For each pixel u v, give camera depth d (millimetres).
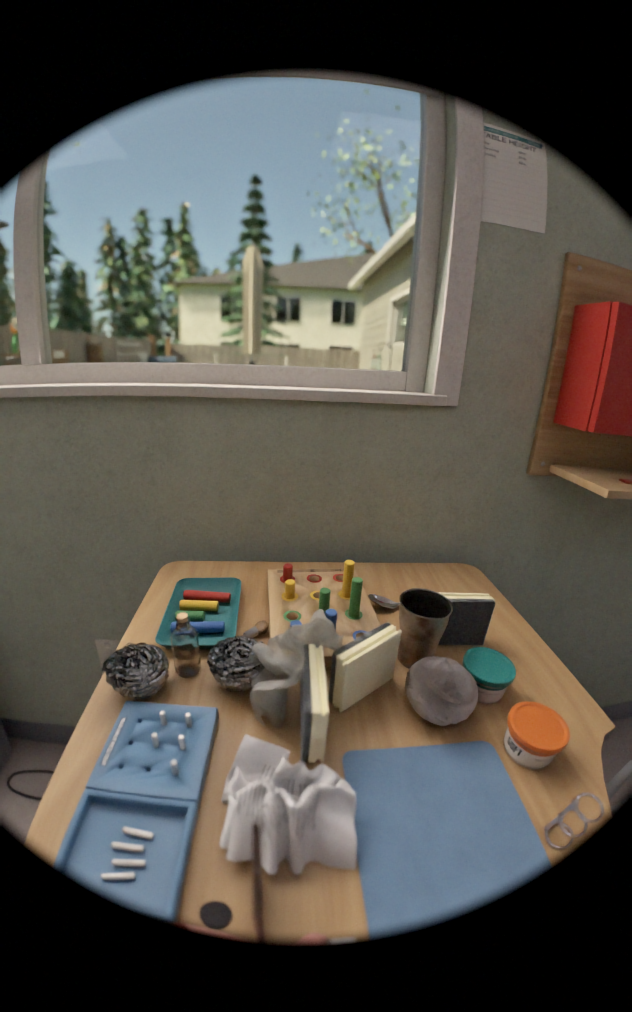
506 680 500
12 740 1140
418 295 788
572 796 377
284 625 633
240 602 733
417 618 541
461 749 449
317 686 436
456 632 629
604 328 666
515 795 387
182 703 506
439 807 380
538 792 389
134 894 275
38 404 779
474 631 629
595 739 450
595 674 1182
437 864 322
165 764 398
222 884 304
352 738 467
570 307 745
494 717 497
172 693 521
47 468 831
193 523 899
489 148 637
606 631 1111
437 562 975
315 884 309
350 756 441
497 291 746
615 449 868
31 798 963
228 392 777
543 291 748
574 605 1060
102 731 452
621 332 644
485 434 858
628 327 640
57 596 954
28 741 1149
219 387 772
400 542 948
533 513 939
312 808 339
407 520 927
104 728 456
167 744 423
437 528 939
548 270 732
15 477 833
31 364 793
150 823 346
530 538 966
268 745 424
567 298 738
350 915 280
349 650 495
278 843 325
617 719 1292
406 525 931
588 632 1105
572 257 706
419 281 778
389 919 272
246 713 498
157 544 914
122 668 483
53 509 867
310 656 481
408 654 578
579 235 704
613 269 714
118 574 939
